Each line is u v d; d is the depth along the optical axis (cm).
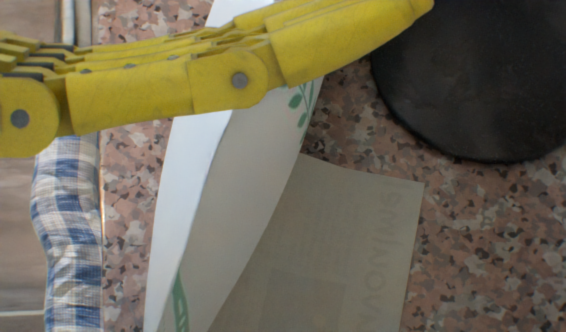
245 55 29.0
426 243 55.3
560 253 55.2
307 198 55.8
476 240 55.4
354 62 59.3
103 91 29.1
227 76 29.0
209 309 45.3
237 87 28.9
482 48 58.8
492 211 56.0
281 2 35.2
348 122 57.8
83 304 72.1
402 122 57.4
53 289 72.6
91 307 72.2
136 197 56.0
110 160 56.8
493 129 57.1
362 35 29.1
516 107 57.5
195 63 29.0
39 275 152.8
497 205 56.2
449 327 53.6
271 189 47.3
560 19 59.8
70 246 73.4
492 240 55.4
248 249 47.2
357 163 56.9
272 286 54.0
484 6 59.9
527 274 54.7
